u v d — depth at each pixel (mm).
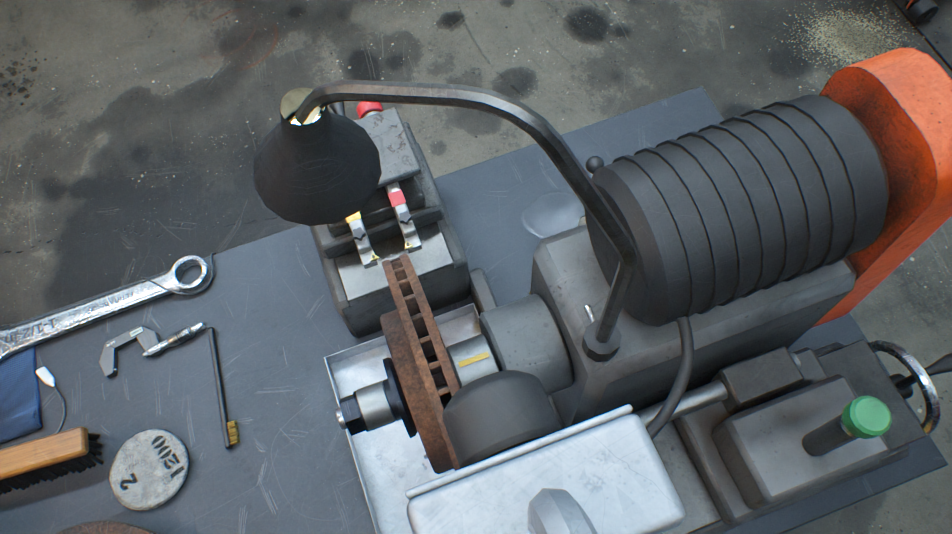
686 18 2310
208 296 1137
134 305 1125
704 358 780
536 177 1192
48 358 1110
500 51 2299
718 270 604
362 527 979
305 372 1076
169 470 1012
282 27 2396
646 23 2311
